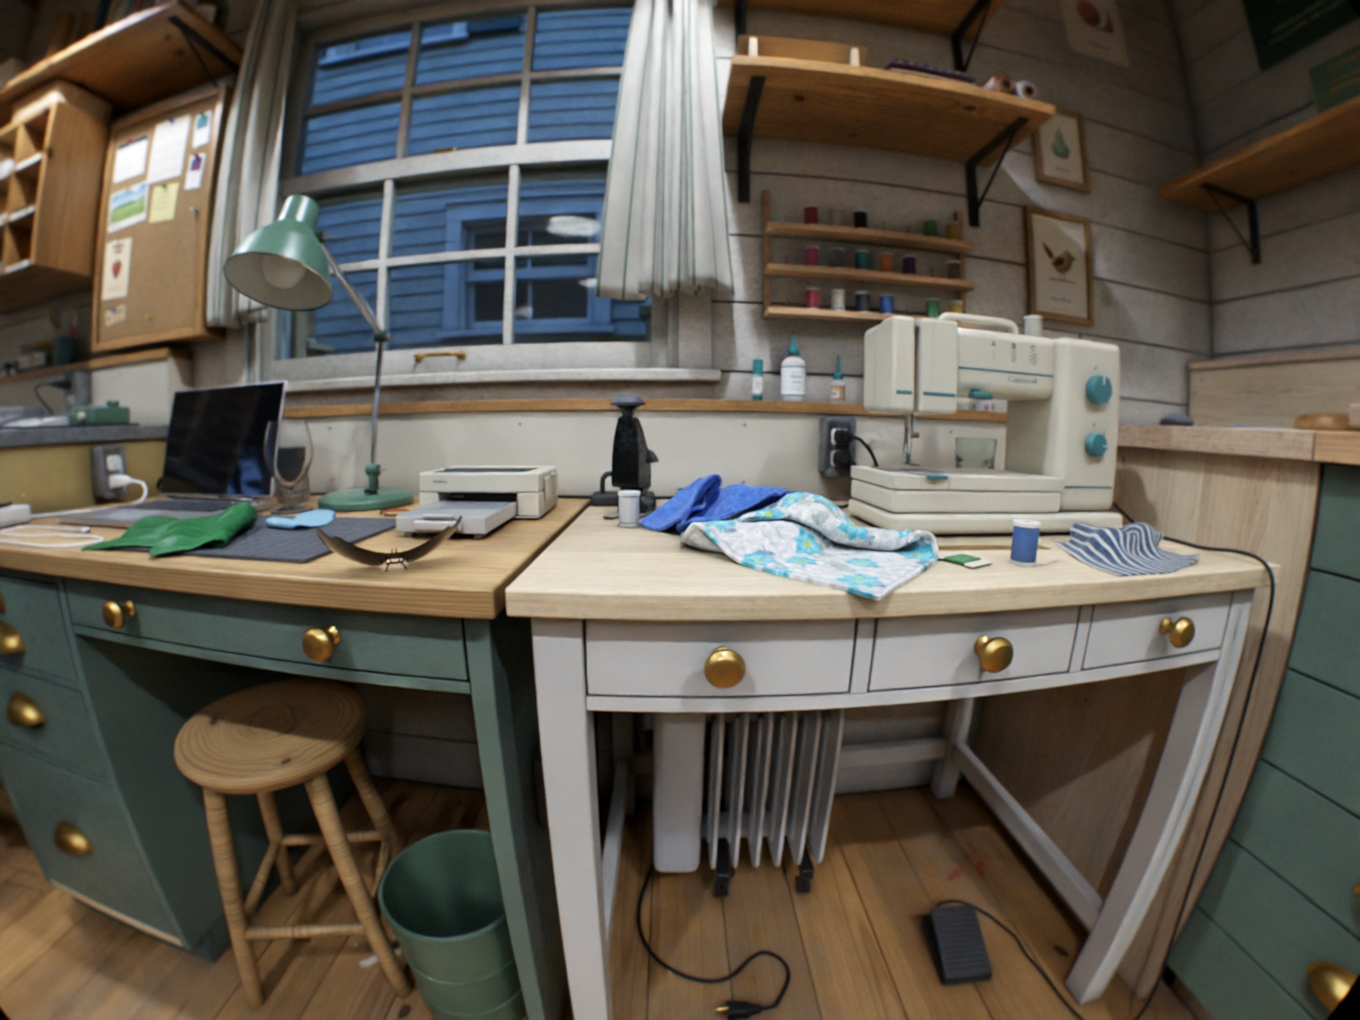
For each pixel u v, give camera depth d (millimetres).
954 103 744
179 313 912
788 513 530
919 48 912
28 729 466
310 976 584
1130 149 929
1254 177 710
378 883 663
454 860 678
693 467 956
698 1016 603
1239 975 358
